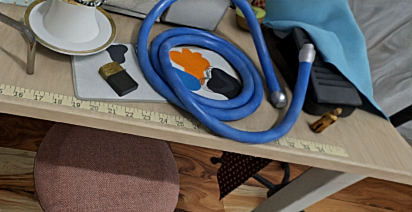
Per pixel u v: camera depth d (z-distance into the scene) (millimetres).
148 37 549
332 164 478
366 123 544
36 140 1213
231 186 1014
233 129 429
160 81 455
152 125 423
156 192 660
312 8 585
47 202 611
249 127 467
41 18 474
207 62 541
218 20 572
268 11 627
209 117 424
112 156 684
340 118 535
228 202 1253
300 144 470
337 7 576
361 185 1494
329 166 483
